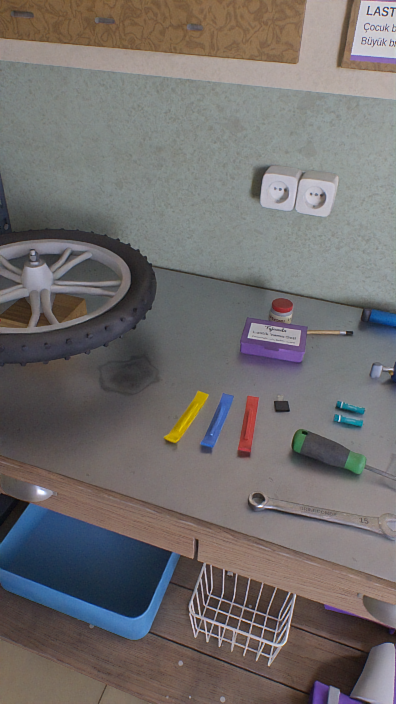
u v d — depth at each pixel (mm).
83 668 1183
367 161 893
